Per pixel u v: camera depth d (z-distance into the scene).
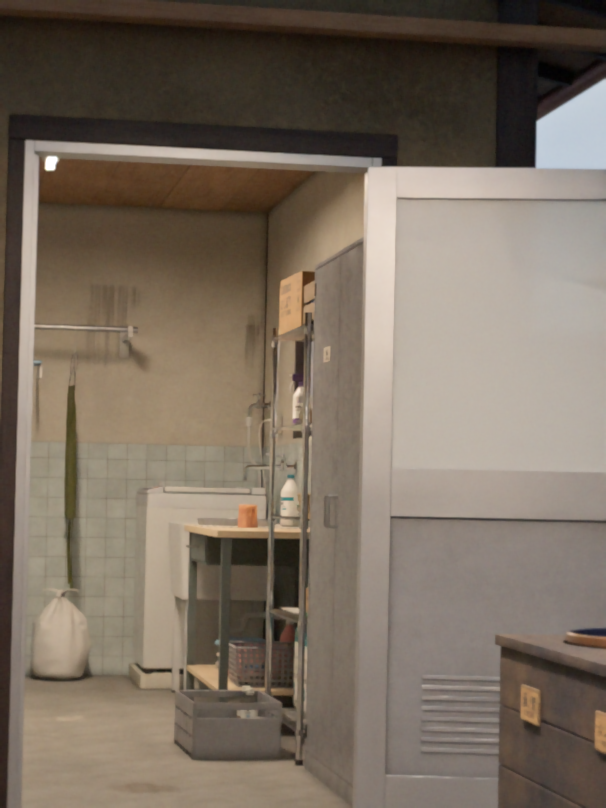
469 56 5.891
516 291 5.746
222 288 10.196
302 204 9.235
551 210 5.749
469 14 5.896
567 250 5.739
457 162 5.872
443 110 5.870
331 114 5.809
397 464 5.753
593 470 5.704
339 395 6.394
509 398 5.734
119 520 10.051
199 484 10.131
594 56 6.813
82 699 8.866
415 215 5.781
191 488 9.479
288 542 8.270
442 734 5.702
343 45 5.824
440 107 5.869
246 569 8.850
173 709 8.544
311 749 6.704
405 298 5.773
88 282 10.075
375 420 5.748
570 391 5.720
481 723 5.694
